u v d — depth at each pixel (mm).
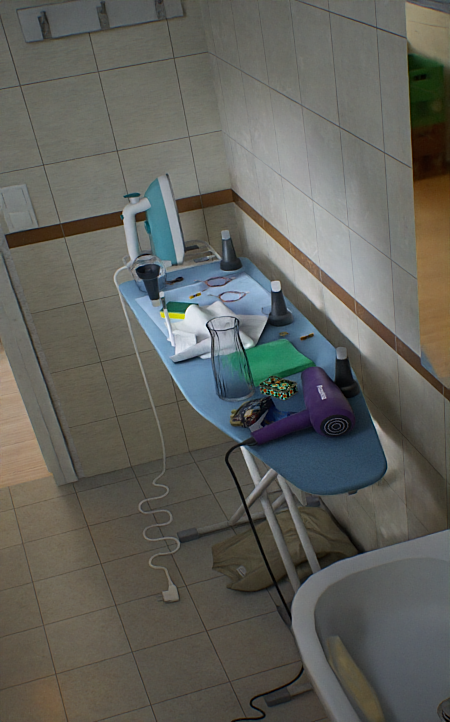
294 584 2493
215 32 2544
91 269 2933
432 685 1633
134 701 2504
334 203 2126
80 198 2798
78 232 2854
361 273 2111
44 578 2949
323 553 2823
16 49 2523
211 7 2505
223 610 2747
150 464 3396
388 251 1928
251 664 2566
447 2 1150
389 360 2124
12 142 2654
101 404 3218
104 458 3346
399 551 1738
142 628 2723
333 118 1971
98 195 2809
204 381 2198
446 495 2067
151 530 3087
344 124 1927
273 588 2800
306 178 2246
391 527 2513
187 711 2457
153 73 2657
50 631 2753
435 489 2118
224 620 2714
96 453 3325
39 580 2943
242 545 2904
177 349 2330
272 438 1946
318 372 2059
